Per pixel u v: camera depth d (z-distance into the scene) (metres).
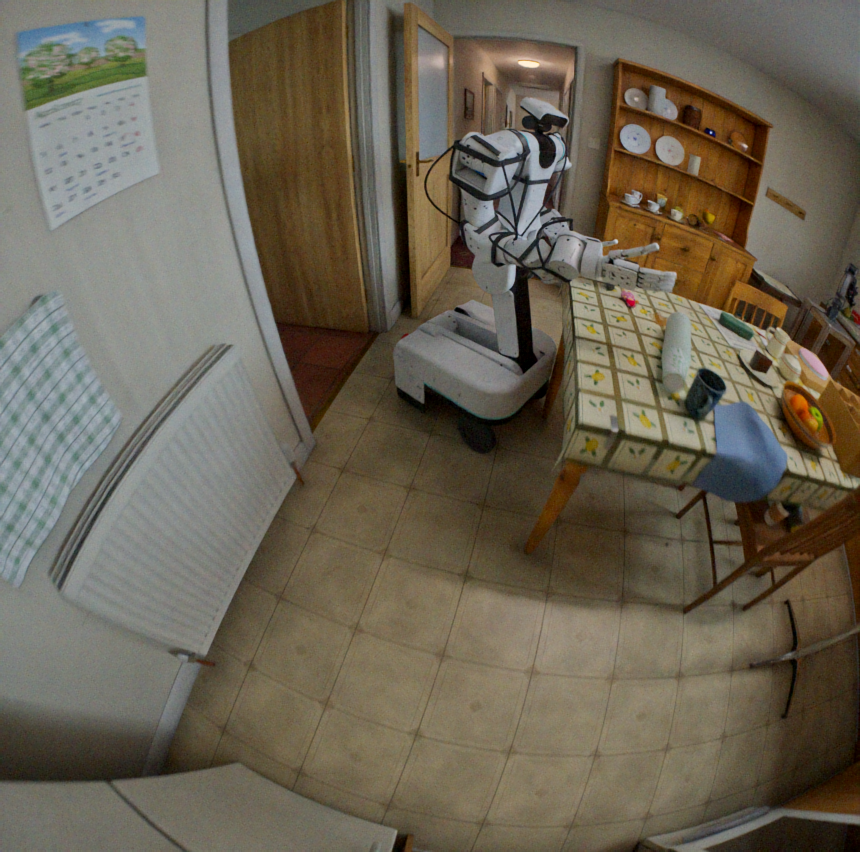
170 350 0.704
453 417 1.670
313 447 1.544
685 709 0.681
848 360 1.043
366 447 1.549
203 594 0.796
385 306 2.025
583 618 1.014
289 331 2.211
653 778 0.512
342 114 1.182
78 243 0.357
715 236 1.614
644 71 1.096
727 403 0.677
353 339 2.118
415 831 0.487
